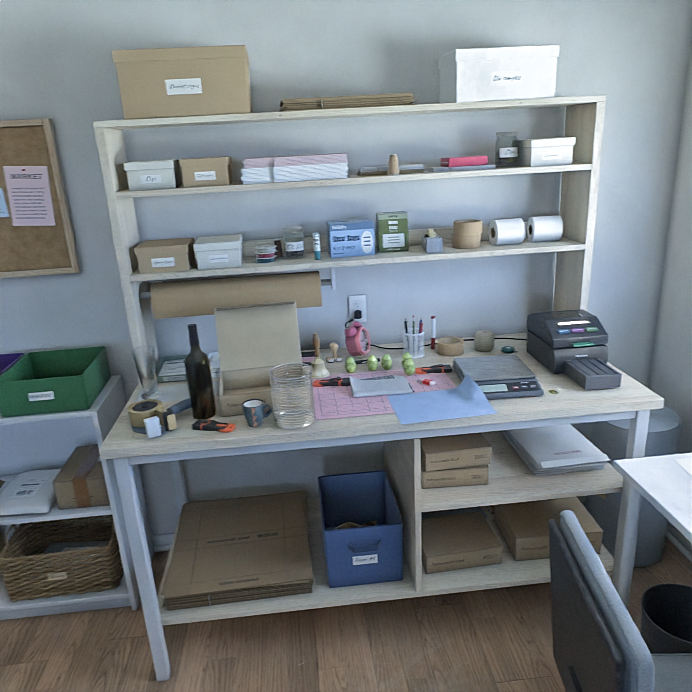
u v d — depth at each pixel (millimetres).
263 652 2139
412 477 1963
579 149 2179
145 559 1886
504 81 1993
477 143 2297
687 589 1923
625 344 2631
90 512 2215
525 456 2185
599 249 2480
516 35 2187
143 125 1925
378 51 2161
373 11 2118
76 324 2373
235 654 2137
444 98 2127
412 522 2033
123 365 2445
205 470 2633
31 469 2515
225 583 2051
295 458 2657
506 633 2163
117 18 2050
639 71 2269
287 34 2115
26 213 2206
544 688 1941
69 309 2352
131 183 2003
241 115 1941
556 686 1945
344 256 2200
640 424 1899
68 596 2349
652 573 2413
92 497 2236
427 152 2290
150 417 1832
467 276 2463
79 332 2385
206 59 1889
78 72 2091
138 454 1741
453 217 2379
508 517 2277
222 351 2078
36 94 2101
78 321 2370
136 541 1862
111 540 2348
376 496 2415
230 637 2213
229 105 1938
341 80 2180
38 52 2060
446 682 1982
